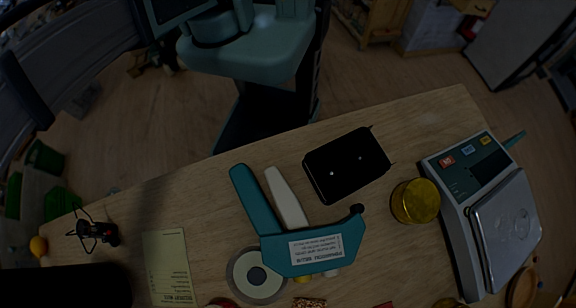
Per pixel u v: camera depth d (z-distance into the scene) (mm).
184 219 314
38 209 843
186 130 1371
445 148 337
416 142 344
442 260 271
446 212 263
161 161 1301
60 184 1186
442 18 1116
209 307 232
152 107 1467
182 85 1519
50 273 122
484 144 290
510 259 180
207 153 1304
